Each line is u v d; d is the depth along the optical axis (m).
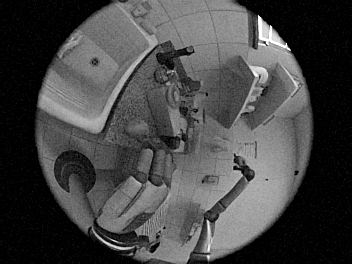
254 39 0.120
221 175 0.752
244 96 0.372
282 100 0.208
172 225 0.657
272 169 0.439
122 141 0.215
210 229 0.174
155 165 0.085
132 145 0.249
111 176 0.788
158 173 0.079
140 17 0.142
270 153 0.528
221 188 0.688
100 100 0.231
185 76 0.556
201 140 1.006
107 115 0.170
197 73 0.525
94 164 0.609
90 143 0.601
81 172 0.376
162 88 0.254
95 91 0.282
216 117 1.017
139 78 0.256
